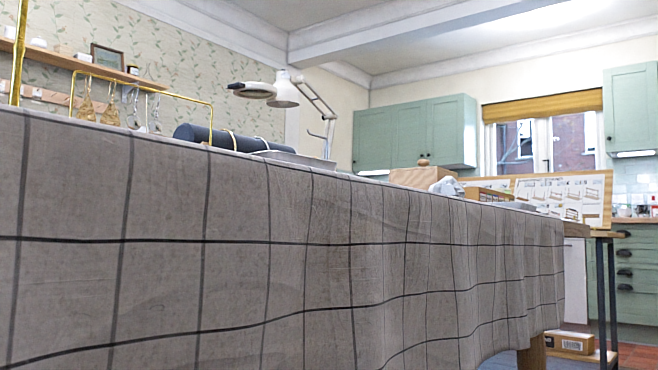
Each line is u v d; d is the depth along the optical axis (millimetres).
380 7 3981
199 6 3881
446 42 4697
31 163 194
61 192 204
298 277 323
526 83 4723
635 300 3522
